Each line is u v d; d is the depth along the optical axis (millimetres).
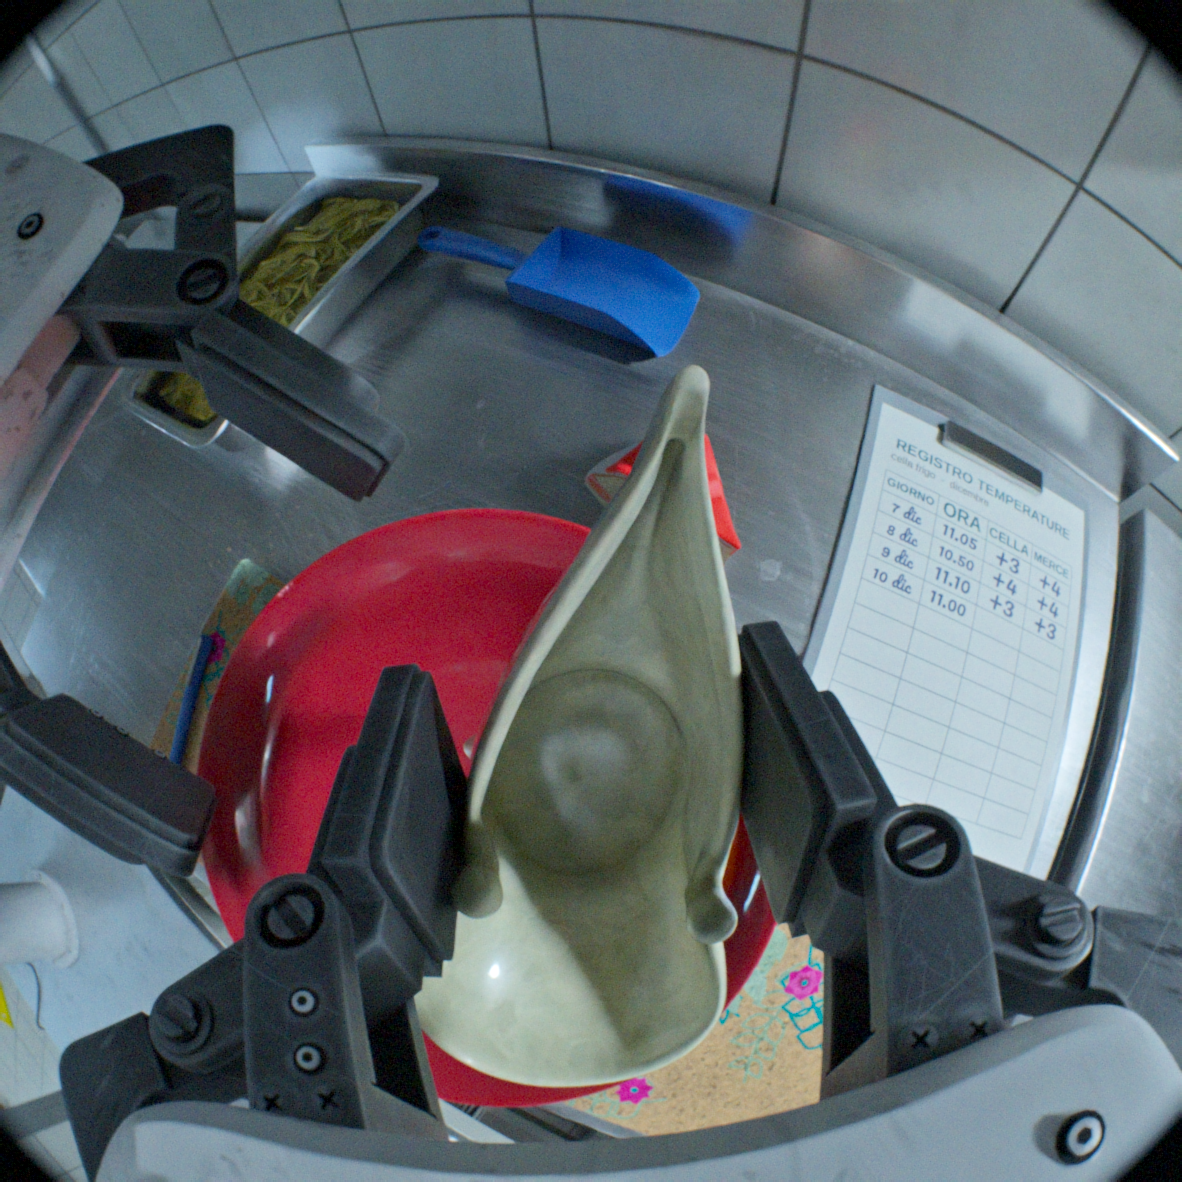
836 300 389
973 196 258
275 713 266
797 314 426
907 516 364
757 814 82
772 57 241
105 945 378
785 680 75
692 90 295
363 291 441
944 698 326
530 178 410
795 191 342
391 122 419
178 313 68
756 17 215
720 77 275
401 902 62
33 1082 830
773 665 78
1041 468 373
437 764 86
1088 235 218
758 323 423
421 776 77
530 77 330
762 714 76
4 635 1392
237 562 392
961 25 148
